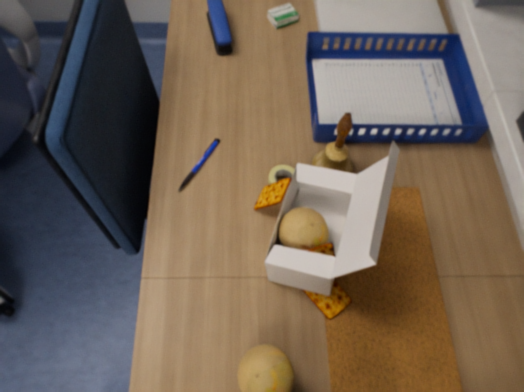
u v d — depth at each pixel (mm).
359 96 1021
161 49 2119
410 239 862
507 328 792
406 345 768
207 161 935
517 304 813
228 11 1152
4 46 1269
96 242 1651
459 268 842
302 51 1094
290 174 910
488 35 455
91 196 804
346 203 882
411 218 884
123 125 939
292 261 750
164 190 899
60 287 1567
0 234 1653
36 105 1531
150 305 790
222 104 1008
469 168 949
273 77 1051
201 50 1084
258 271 826
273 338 770
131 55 977
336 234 851
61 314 1524
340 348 762
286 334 774
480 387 745
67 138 697
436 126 921
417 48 1076
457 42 1063
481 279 834
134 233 987
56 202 1722
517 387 746
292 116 998
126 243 973
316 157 936
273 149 955
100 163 804
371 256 631
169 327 773
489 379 751
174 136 962
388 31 1105
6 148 1557
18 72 1367
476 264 847
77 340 1486
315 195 898
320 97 1016
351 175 824
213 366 746
